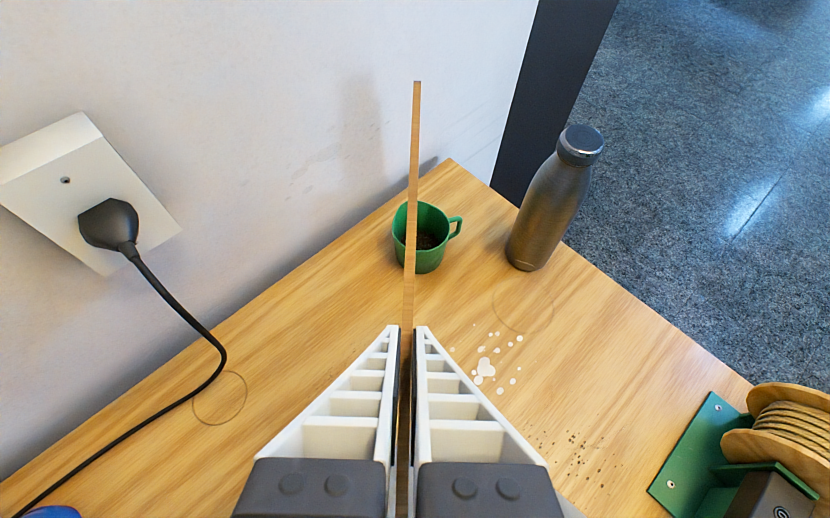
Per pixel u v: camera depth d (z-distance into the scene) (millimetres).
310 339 541
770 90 2168
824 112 2087
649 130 1994
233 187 443
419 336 136
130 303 445
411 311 147
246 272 554
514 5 595
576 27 1007
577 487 460
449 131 699
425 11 476
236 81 366
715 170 1868
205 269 494
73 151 277
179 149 370
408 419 134
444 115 654
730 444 425
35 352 400
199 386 497
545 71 1087
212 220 452
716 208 1756
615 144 1940
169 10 295
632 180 1828
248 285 576
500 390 512
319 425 90
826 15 2552
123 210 313
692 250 1645
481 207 658
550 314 566
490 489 75
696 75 2220
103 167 298
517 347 541
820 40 2412
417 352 125
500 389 513
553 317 564
